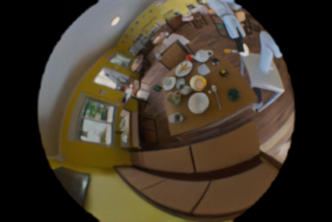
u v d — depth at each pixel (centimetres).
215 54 44.7
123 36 285.1
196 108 49.4
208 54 46.0
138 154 141.6
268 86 12.7
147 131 213.9
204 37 137.6
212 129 99.7
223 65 39.5
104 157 122.3
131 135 127.4
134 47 365.5
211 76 46.3
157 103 210.7
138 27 258.7
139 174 84.6
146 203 24.5
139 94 324.3
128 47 381.2
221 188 20.4
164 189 41.3
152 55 378.5
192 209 12.0
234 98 31.5
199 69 54.6
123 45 351.1
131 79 228.5
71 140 63.9
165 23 238.1
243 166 29.5
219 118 38.1
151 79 278.6
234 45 73.8
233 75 33.7
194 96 48.3
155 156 105.7
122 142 149.0
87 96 142.9
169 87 74.6
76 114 98.5
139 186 46.4
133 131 135.0
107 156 130.1
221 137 54.4
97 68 188.6
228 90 36.2
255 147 25.8
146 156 121.1
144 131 225.3
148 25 262.2
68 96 74.8
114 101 218.1
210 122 41.7
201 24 151.9
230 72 35.4
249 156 27.5
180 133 55.4
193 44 164.7
